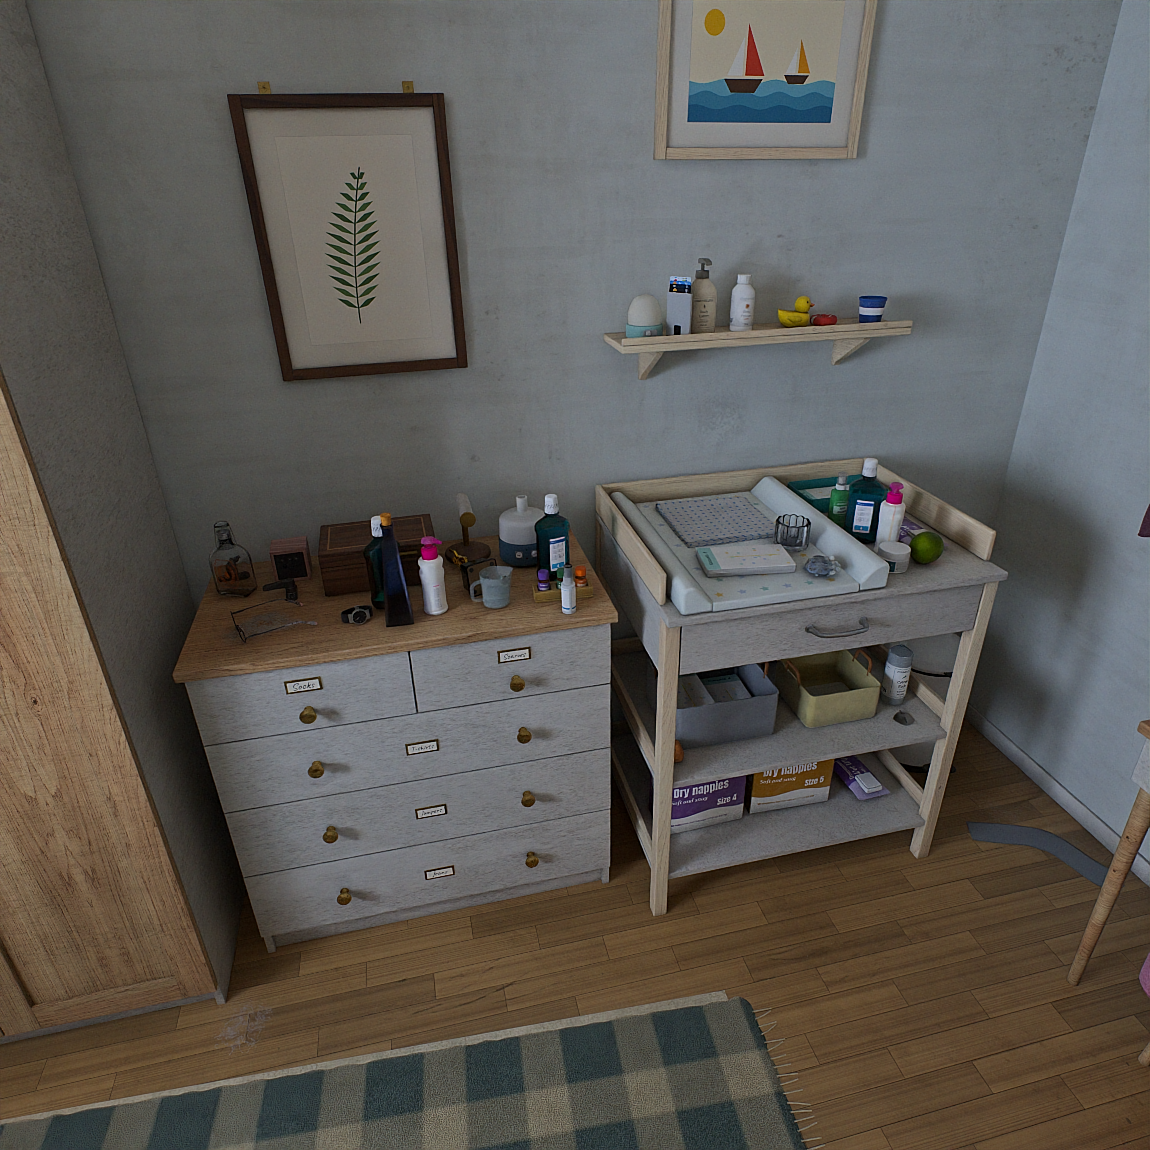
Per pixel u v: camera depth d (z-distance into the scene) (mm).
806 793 2130
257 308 1713
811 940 1940
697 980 1849
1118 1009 1768
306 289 1709
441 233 1722
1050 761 2361
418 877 1911
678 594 1592
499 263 1788
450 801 1828
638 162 1762
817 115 1796
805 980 1845
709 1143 1535
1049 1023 1742
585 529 2142
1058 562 2240
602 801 1942
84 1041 1744
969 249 2041
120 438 1592
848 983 1836
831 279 1989
